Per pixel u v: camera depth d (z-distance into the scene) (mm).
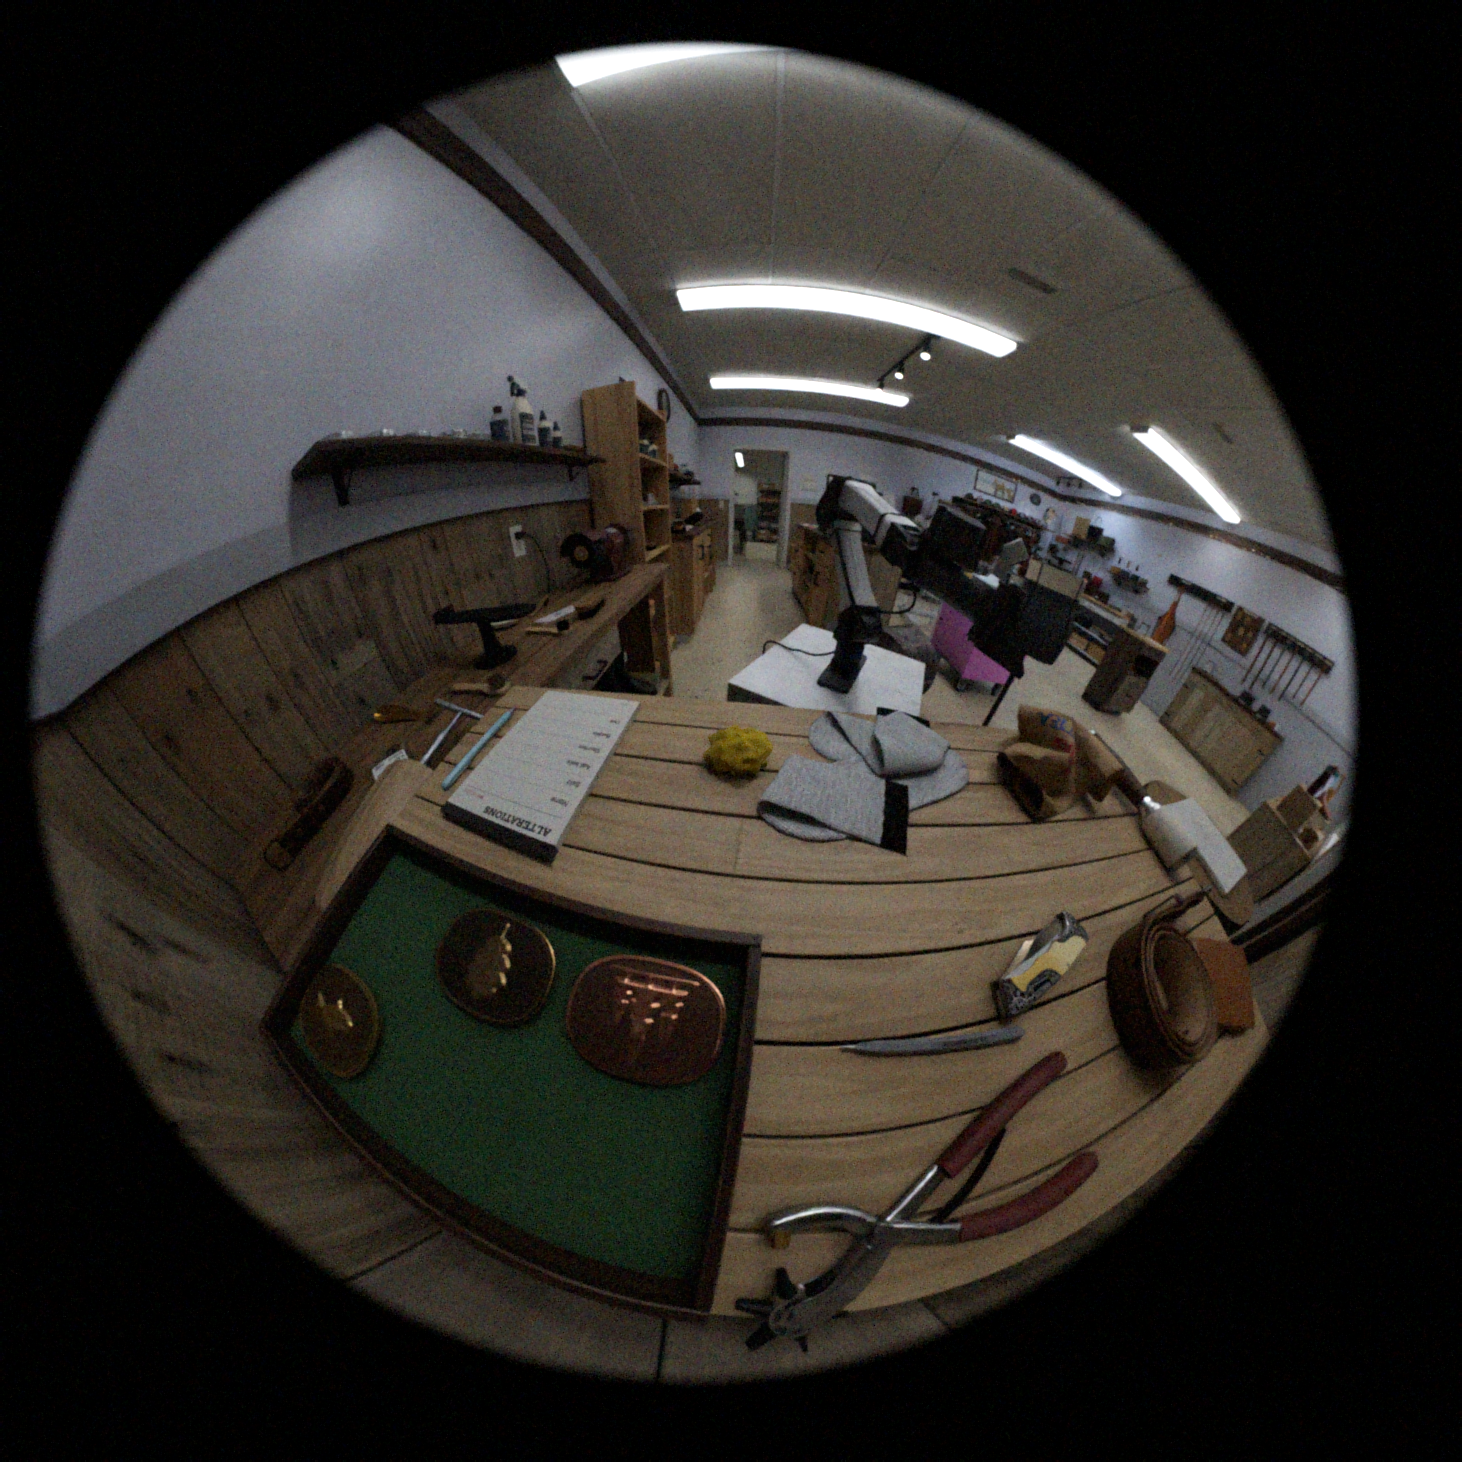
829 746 311
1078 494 2387
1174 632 1286
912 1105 76
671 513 2991
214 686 178
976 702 1876
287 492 229
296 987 78
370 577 469
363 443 276
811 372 2130
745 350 1831
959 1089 73
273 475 190
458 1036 105
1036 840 192
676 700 389
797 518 4483
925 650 1556
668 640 1746
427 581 635
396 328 245
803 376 2258
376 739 452
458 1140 56
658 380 1915
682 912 191
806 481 4067
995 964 126
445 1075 84
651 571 1358
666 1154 70
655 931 156
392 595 539
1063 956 102
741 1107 81
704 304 1120
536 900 170
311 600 345
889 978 140
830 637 794
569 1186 51
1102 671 1647
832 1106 87
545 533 1109
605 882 208
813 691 584
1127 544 1764
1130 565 1800
